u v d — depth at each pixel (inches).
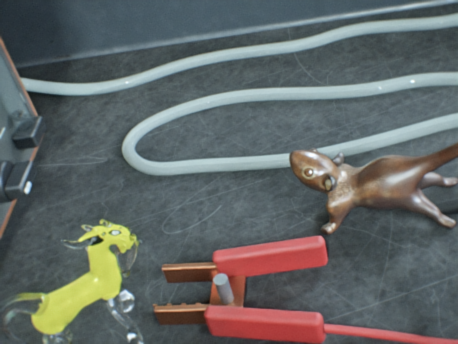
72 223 19.74
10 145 20.06
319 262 16.74
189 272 16.83
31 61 25.70
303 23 23.83
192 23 24.29
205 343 16.21
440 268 16.22
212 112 21.68
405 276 16.28
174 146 21.00
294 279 16.88
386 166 16.89
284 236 17.83
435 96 20.07
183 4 23.91
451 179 17.69
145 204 19.63
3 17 24.81
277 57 22.84
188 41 24.58
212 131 21.09
